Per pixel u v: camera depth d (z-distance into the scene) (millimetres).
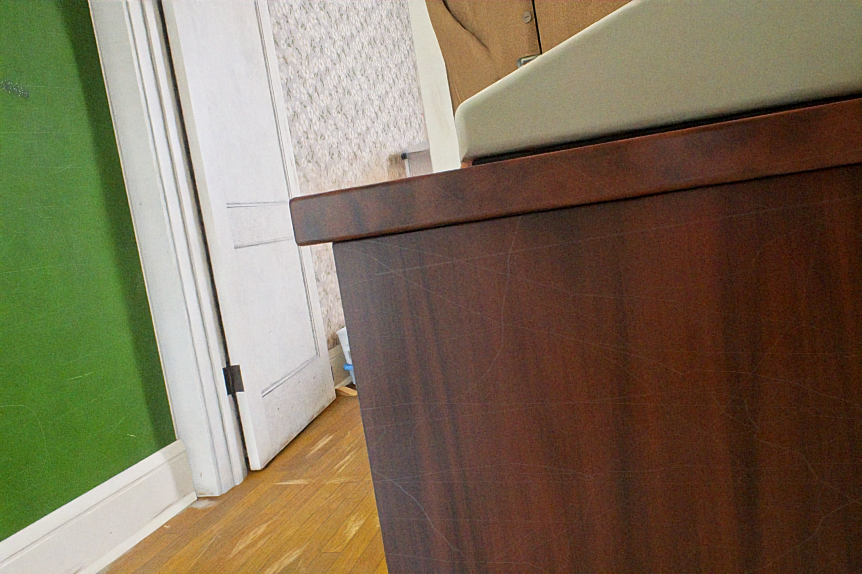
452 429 306
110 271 1899
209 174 2142
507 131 322
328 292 3283
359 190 289
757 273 263
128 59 1944
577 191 265
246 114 2499
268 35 2786
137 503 1864
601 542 295
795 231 257
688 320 272
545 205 269
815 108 240
